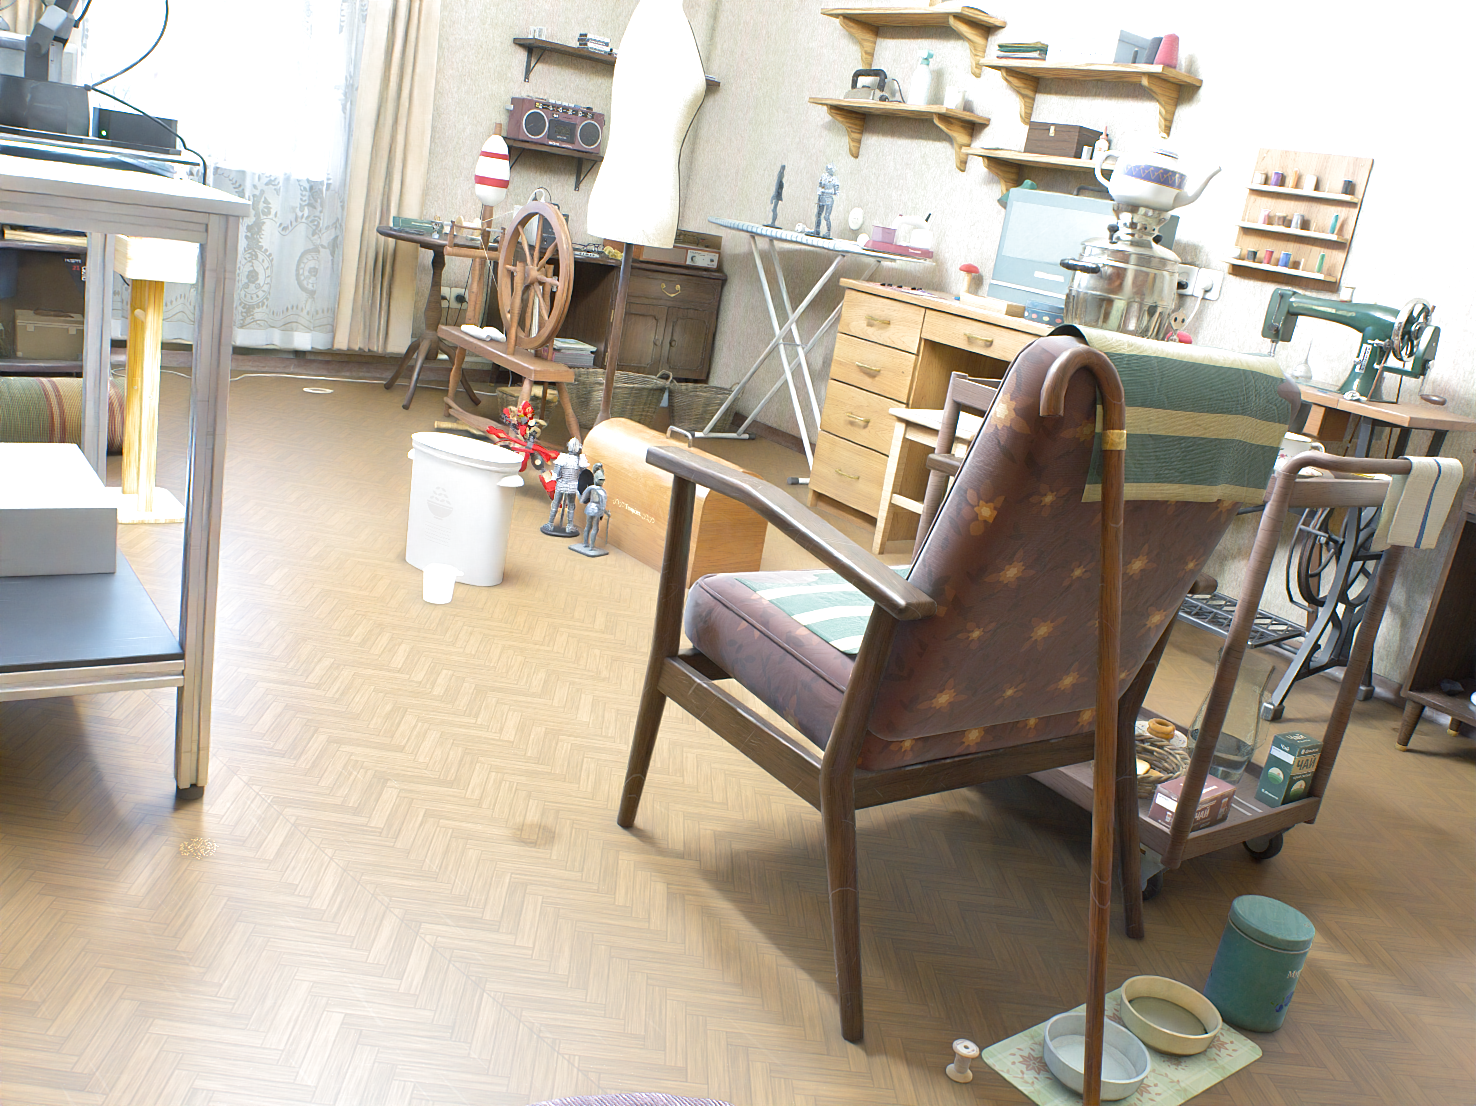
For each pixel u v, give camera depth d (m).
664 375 5.419
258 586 2.619
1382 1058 1.651
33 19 3.886
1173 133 3.673
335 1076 1.299
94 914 1.481
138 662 1.662
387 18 4.508
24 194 1.408
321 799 1.836
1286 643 3.432
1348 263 3.264
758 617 1.732
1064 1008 1.648
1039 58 3.886
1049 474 1.353
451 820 1.846
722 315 5.511
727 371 5.494
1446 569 2.742
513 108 4.992
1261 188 3.398
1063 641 1.596
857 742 1.492
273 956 1.470
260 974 1.434
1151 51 3.597
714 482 1.662
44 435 3.174
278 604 2.542
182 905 1.531
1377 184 3.192
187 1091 1.239
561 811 1.930
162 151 1.900
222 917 1.523
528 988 1.499
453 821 1.844
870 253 4.132
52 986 1.347
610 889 1.742
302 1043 1.337
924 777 1.619
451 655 2.446
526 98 4.934
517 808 1.915
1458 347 3.047
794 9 5.050
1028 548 1.420
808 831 2.005
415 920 1.591
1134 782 1.853
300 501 3.256
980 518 1.378
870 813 2.104
